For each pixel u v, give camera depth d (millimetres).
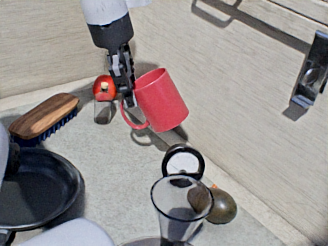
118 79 792
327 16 699
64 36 1130
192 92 1007
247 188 957
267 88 843
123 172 945
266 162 896
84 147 995
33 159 914
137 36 1106
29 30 1063
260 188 928
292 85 800
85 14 773
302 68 776
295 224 884
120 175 936
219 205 816
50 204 845
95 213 843
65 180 887
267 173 902
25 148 910
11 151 805
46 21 1079
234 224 868
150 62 1095
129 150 1007
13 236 780
